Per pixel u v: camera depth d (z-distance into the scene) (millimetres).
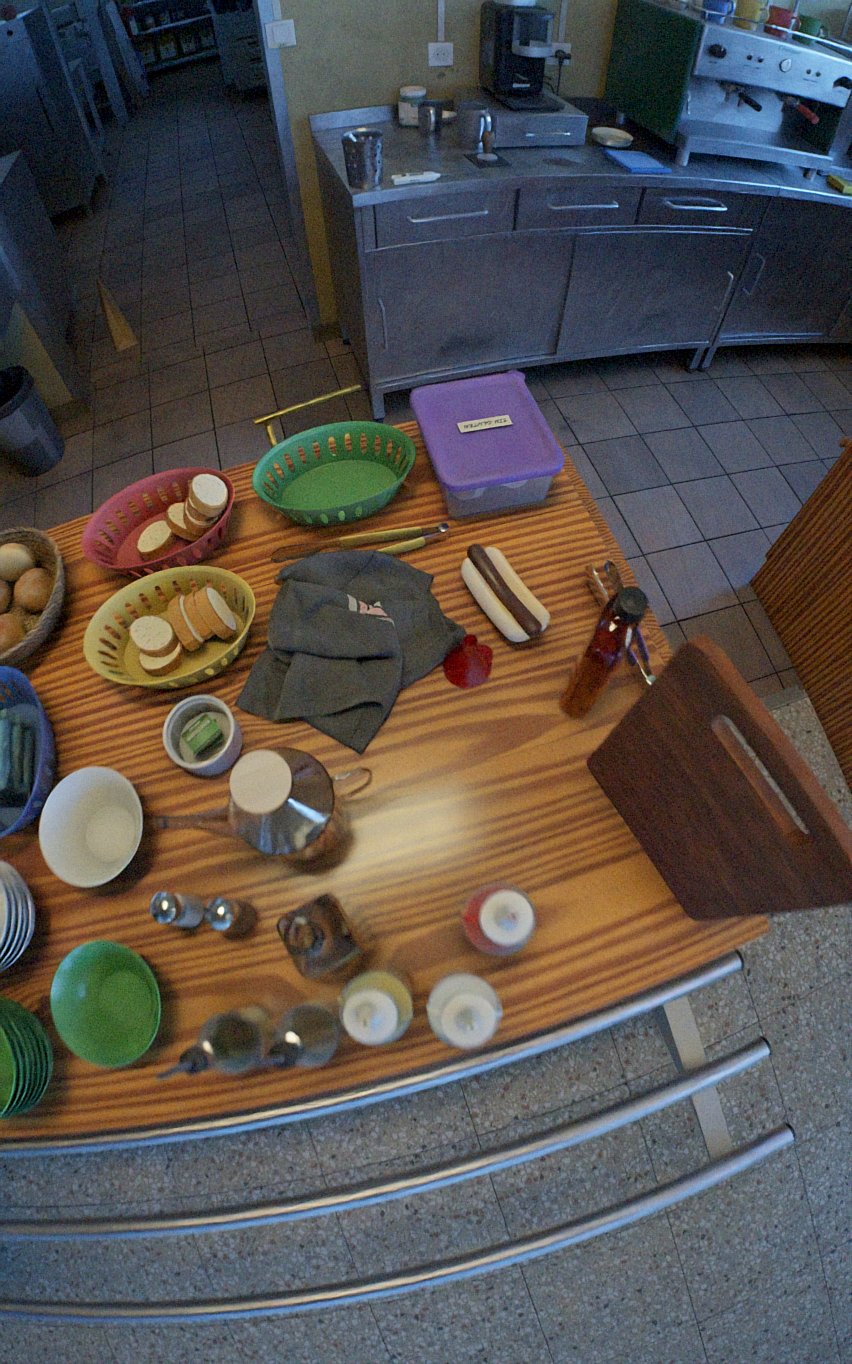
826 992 1376
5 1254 1119
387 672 740
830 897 382
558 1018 610
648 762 561
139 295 2538
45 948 640
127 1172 1249
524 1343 1066
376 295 1599
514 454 777
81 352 2384
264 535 842
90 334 2436
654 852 648
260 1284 1141
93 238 2865
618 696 743
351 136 1166
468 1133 1300
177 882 671
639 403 2141
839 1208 1136
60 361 1950
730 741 432
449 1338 1080
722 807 473
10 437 1860
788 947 1430
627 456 2037
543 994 620
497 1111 1318
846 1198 1145
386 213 1338
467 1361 1049
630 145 1417
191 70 4616
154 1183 1241
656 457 2037
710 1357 998
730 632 1774
